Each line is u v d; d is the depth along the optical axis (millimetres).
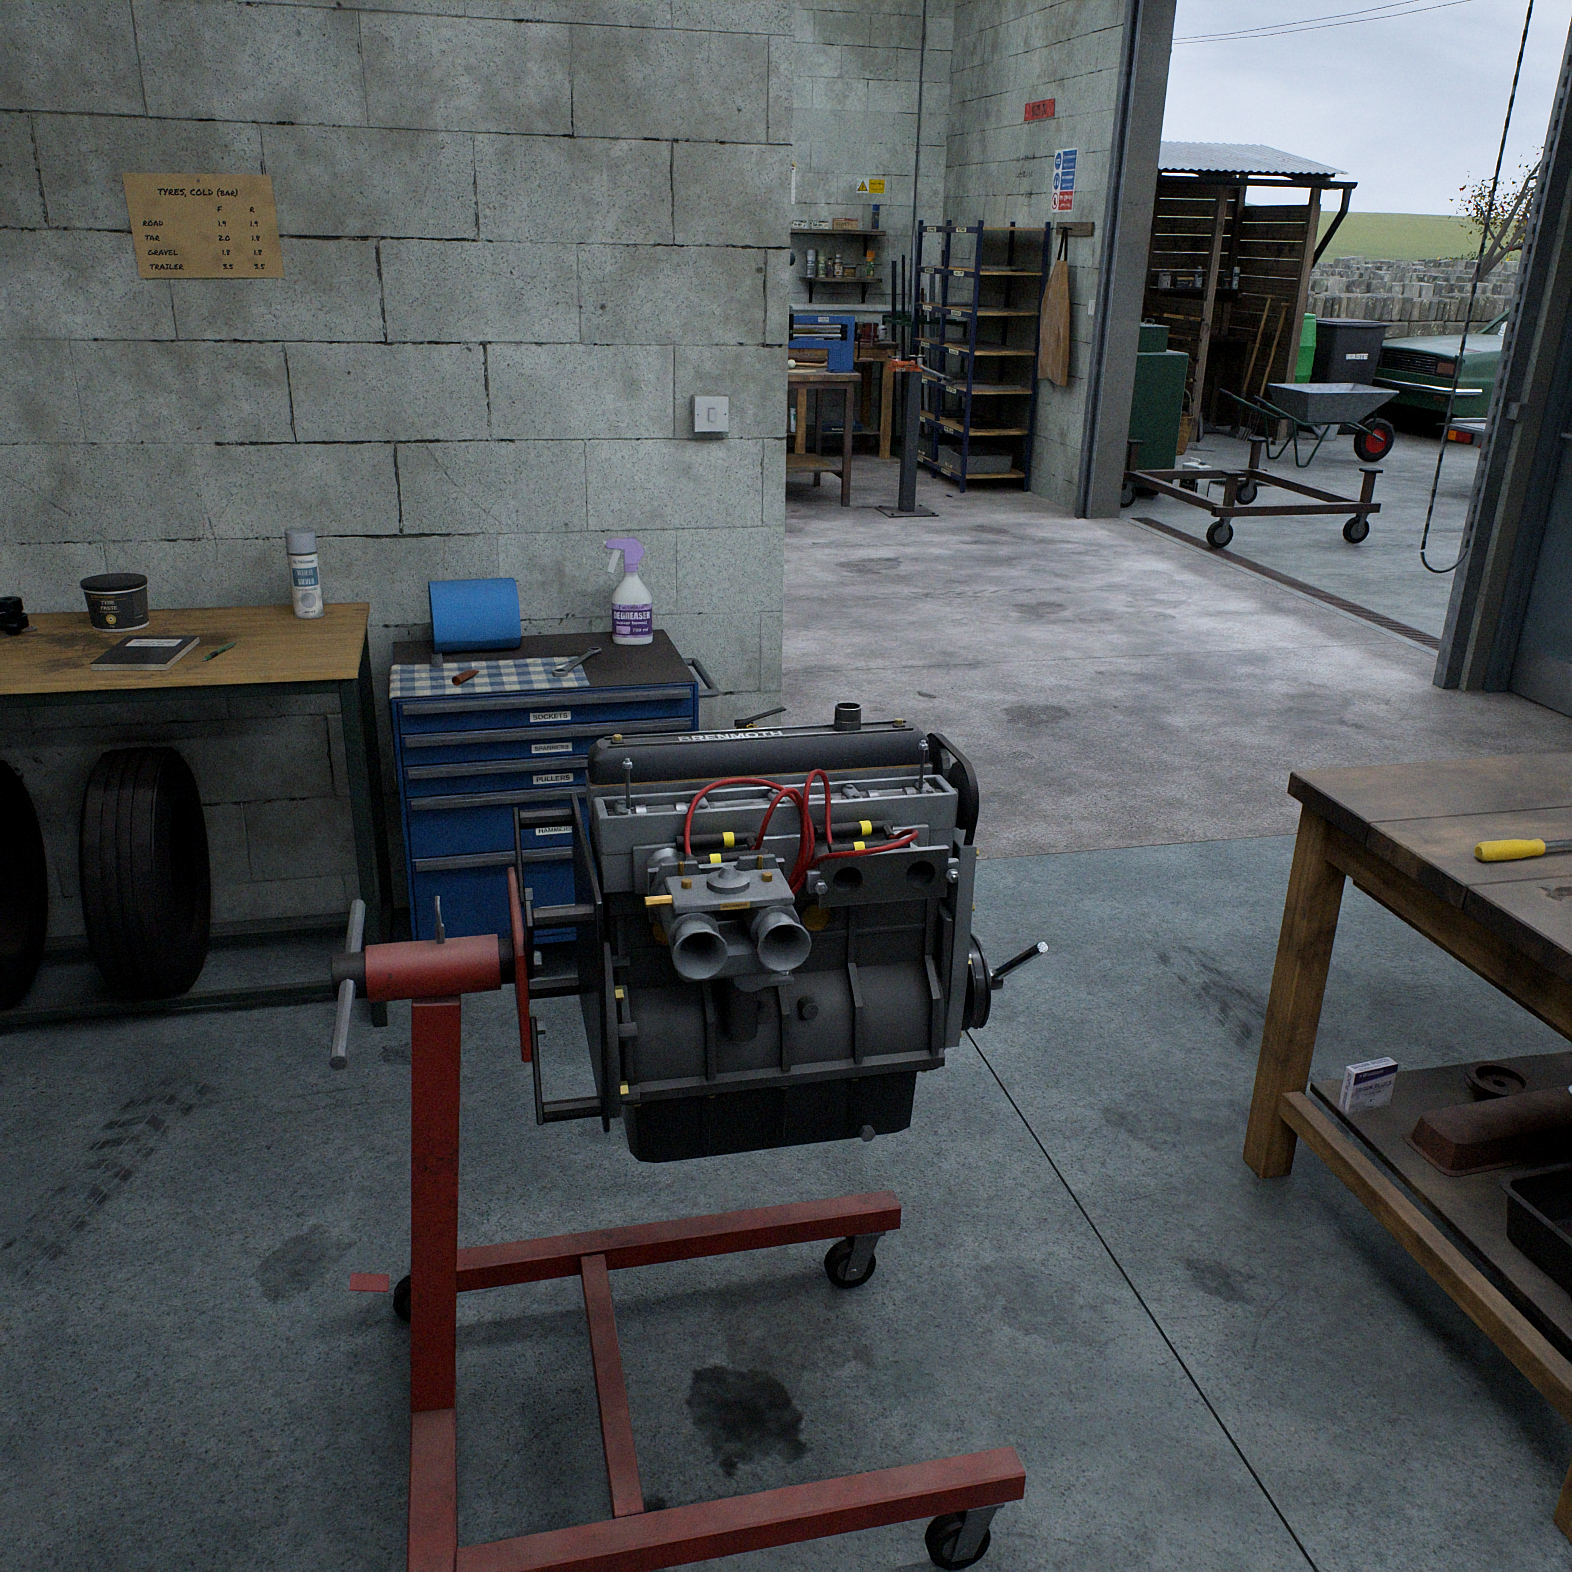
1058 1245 2565
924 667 5940
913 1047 1820
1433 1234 2316
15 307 3043
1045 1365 2294
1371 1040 3248
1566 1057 2795
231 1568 1923
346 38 3002
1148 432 9655
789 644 6222
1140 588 7358
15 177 2957
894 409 11718
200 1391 2207
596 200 3229
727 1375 2258
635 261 3298
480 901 3237
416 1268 1866
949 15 10883
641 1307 2395
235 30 2951
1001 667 5965
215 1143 2792
